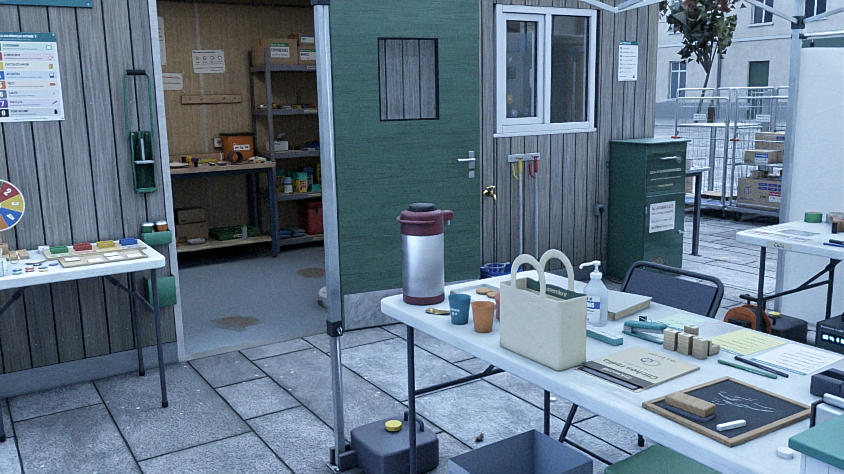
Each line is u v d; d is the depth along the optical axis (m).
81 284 3.841
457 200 4.806
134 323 4.014
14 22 3.511
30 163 3.634
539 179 5.418
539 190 5.433
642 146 5.486
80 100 3.712
